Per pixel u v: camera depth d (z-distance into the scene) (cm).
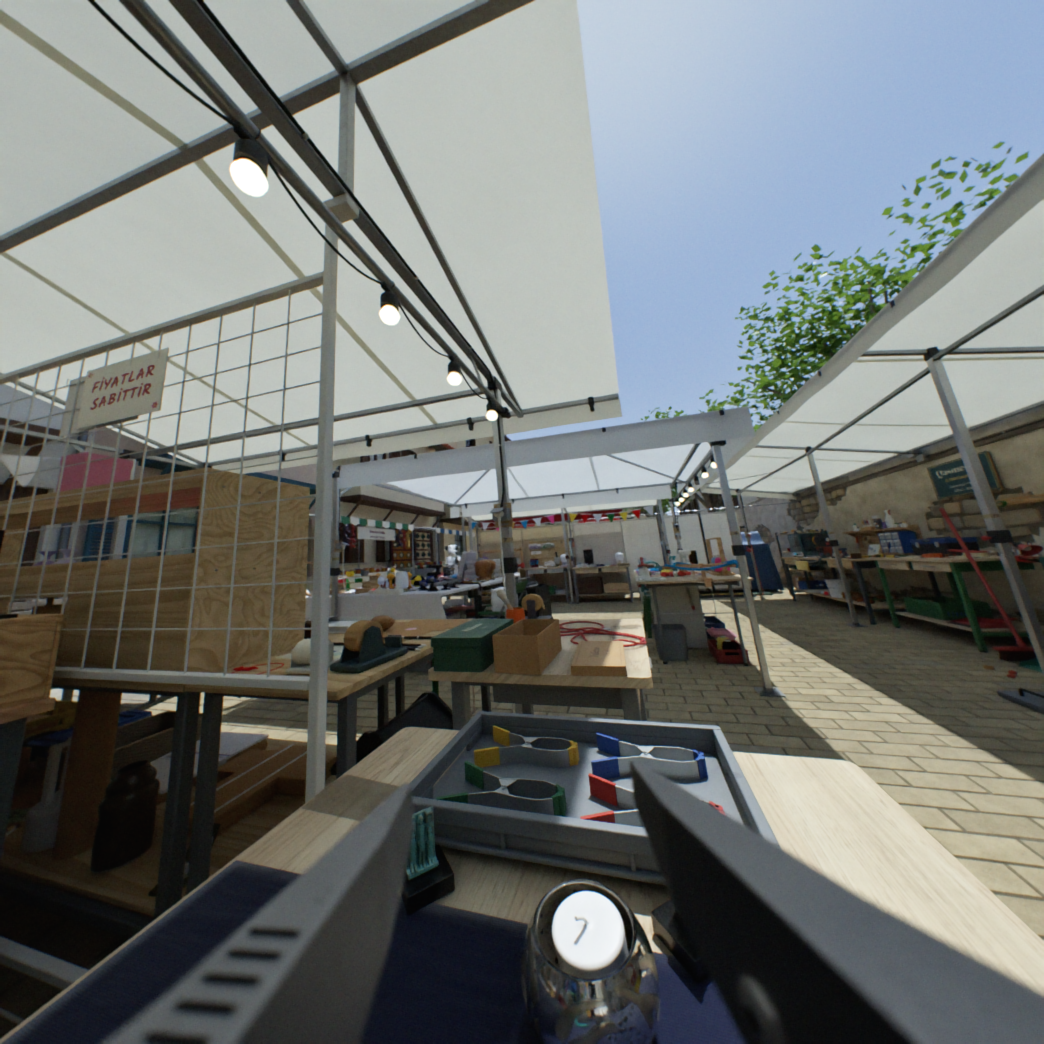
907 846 30.1
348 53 83.8
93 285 139.8
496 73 87.3
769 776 40.1
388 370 178.4
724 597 578.0
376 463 287.9
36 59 77.8
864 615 382.8
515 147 100.0
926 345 200.4
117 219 118.4
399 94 90.9
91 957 78.0
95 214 117.1
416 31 80.7
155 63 42.3
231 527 89.2
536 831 29.9
